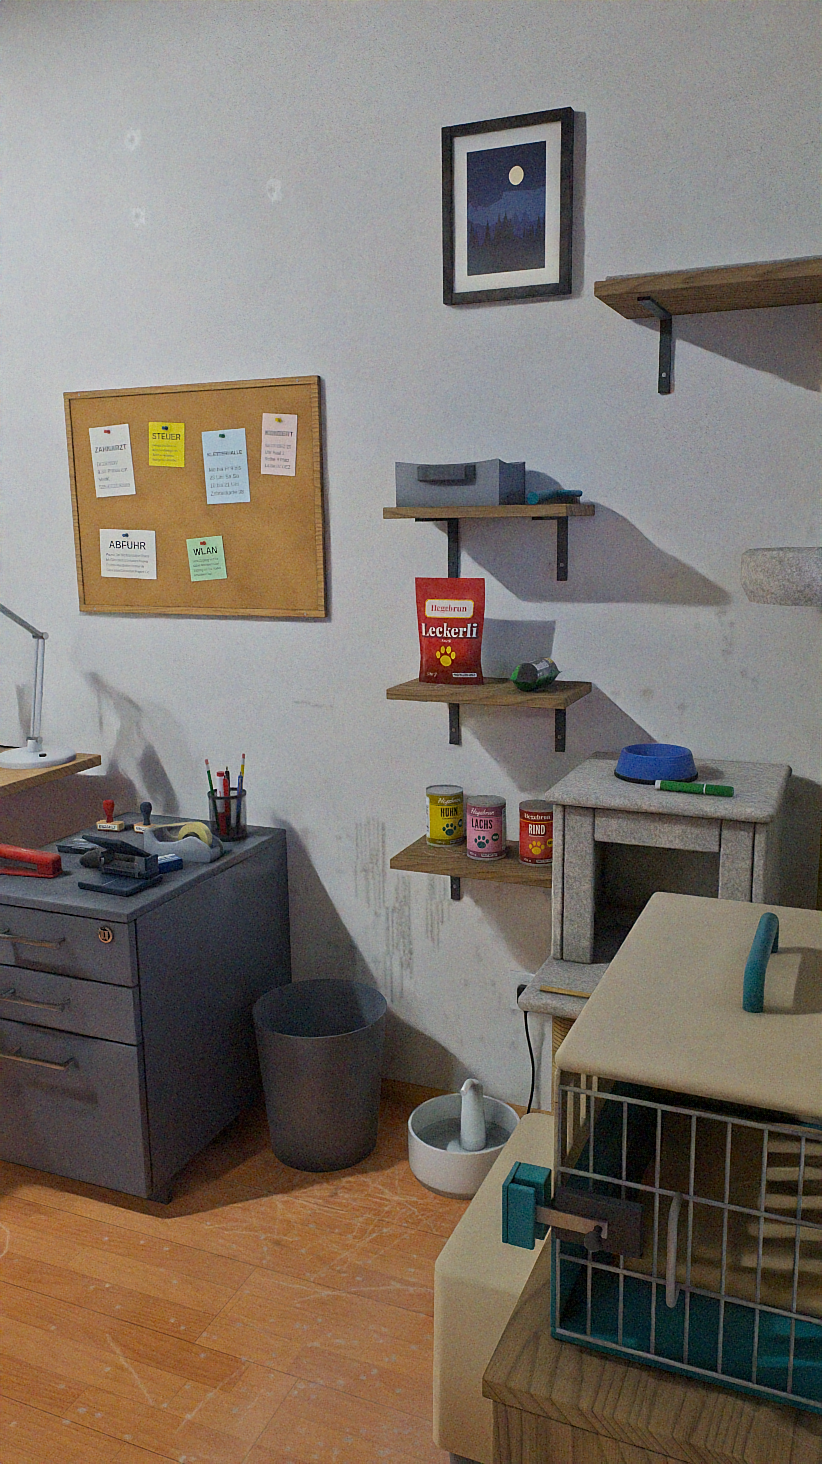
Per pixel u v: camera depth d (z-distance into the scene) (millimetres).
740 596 1958
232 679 2406
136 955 1935
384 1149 2241
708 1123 1371
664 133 1867
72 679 2579
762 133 1810
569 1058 1009
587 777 1879
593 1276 1139
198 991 2116
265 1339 1732
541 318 2004
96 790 2613
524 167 1952
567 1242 1086
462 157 1991
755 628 1958
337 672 2302
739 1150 1310
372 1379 1649
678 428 1946
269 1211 2048
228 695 2418
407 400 2132
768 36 1782
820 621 1914
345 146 2087
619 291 1714
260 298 2212
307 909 2442
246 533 2311
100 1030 1974
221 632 2395
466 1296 1313
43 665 2443
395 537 2195
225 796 2285
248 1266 1900
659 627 2024
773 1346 1042
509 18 1930
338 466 2214
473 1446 1345
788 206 1815
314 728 2349
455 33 1970
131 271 2315
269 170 2155
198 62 2170
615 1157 1287
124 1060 1965
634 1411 984
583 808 1789
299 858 2425
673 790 1772
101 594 2486
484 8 1943
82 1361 1694
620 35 1866
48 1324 1772
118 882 2014
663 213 1891
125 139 2263
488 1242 1371
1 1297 1836
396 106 2035
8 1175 2174
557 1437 1005
